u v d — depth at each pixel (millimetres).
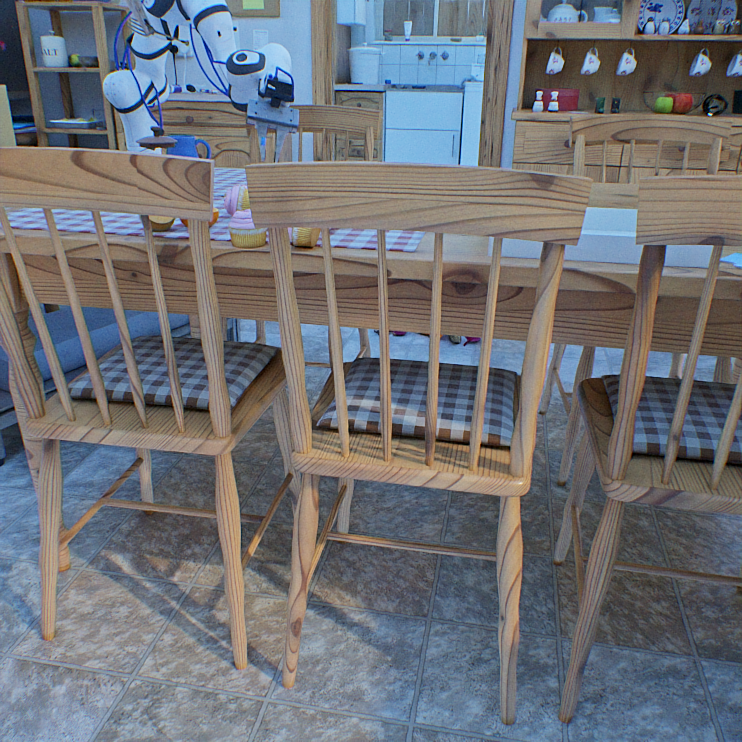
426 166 846
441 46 5804
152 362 1380
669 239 864
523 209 852
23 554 1607
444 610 1460
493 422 1177
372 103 5544
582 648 1168
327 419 1197
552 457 2044
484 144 3581
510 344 2880
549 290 915
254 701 1244
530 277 1062
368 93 5515
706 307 904
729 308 1077
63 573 1549
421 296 1161
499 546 1134
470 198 852
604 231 1279
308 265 1120
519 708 1239
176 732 1184
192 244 1004
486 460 1122
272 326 3038
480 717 1220
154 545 1644
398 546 1378
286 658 1253
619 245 1066
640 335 948
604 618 1445
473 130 5353
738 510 1035
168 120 3365
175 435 1184
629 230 1278
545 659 1343
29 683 1273
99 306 1282
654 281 905
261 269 1140
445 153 5629
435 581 1542
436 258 913
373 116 2111
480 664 1329
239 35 3482
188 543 1652
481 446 1164
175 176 947
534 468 1986
